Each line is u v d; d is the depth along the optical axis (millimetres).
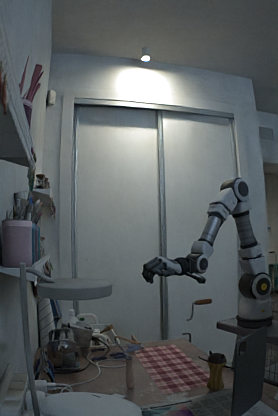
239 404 693
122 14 1784
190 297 2289
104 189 2249
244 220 1254
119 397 536
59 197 2090
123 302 2196
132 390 922
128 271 2230
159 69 2405
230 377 978
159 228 2321
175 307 2251
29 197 728
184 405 801
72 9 1690
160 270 944
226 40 2066
